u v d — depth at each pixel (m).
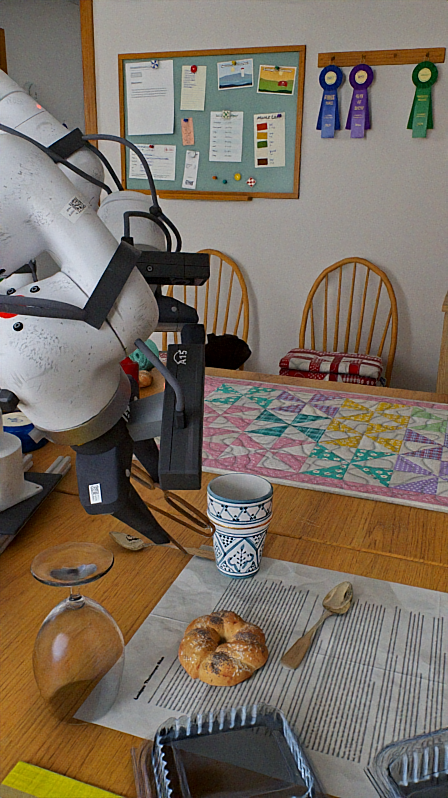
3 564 0.825
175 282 0.682
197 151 2.796
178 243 0.777
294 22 2.538
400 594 0.779
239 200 2.745
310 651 0.681
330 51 2.523
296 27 2.540
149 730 0.580
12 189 0.422
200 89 2.719
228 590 0.780
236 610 0.744
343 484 1.050
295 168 2.671
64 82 4.916
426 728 0.587
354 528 0.926
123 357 0.471
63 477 1.067
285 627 0.717
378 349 2.775
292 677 0.645
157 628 0.712
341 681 0.641
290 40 2.560
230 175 2.776
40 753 0.555
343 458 1.150
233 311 2.949
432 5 2.368
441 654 0.680
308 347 2.877
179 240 0.775
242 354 2.113
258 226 2.805
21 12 4.389
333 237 2.711
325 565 0.835
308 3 2.503
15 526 0.861
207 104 2.727
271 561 0.841
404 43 2.431
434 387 2.739
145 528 0.589
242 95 2.670
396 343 2.606
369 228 2.653
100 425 0.482
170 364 0.536
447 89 2.425
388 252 2.654
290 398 1.463
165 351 2.812
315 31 2.522
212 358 2.053
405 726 0.589
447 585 0.798
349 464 1.126
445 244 2.573
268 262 2.833
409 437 1.251
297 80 2.583
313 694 0.624
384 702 0.616
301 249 2.769
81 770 0.540
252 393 1.493
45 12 4.618
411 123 2.461
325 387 1.562
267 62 2.603
